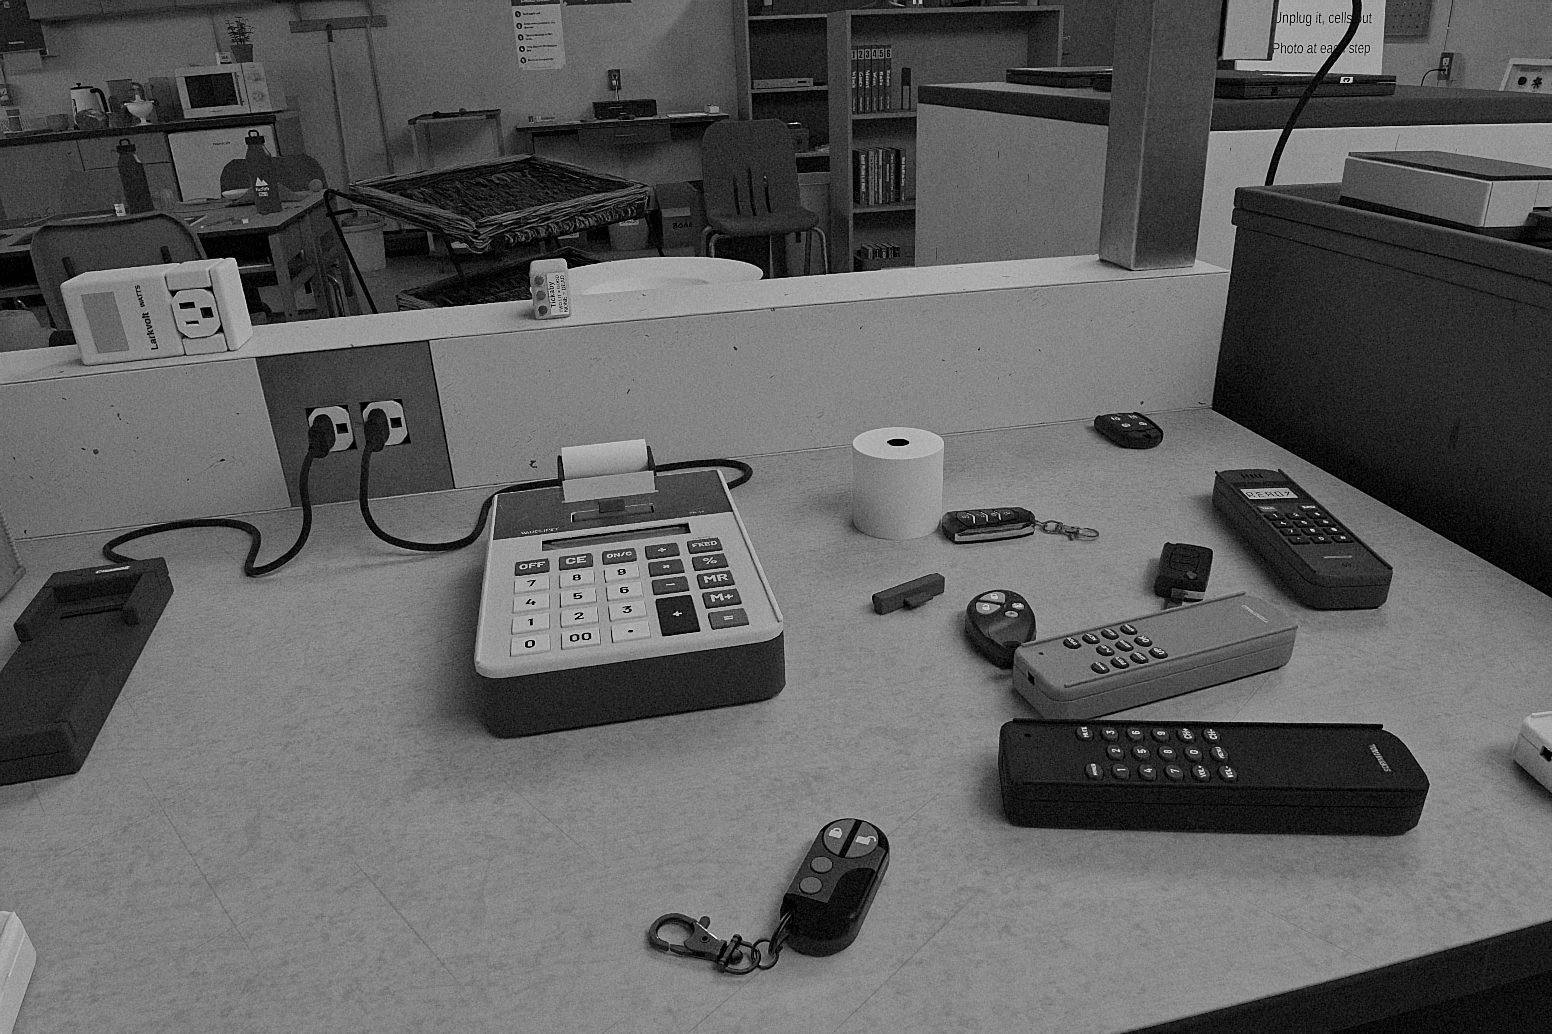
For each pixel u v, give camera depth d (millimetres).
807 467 792
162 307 696
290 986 359
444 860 416
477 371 743
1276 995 340
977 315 803
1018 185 1324
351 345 717
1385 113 1026
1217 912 374
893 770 458
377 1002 352
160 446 717
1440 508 722
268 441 732
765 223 3959
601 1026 341
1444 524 720
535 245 6399
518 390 755
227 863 417
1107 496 720
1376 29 2438
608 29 6002
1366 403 782
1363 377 782
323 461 746
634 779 460
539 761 474
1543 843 394
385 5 5710
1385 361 757
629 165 6346
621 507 624
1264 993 340
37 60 5341
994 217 1412
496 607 523
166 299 695
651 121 5708
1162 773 414
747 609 511
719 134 4198
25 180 5180
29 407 688
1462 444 695
